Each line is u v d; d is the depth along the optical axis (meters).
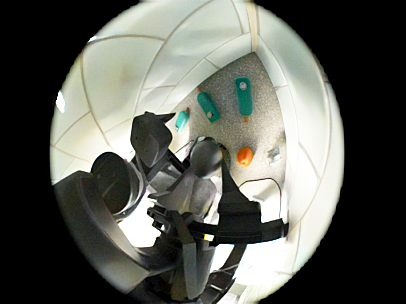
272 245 0.156
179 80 0.166
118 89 0.072
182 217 0.063
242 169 0.316
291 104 0.075
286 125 0.135
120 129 0.181
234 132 0.269
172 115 0.205
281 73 0.058
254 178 0.299
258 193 0.316
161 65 0.091
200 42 0.070
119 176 0.060
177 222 0.051
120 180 0.059
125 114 0.145
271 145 0.208
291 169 0.138
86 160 0.103
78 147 0.052
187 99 0.303
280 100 0.121
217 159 0.107
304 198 0.050
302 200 0.056
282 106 0.123
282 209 0.189
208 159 0.101
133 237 1.497
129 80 0.075
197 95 0.249
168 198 0.093
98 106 0.058
